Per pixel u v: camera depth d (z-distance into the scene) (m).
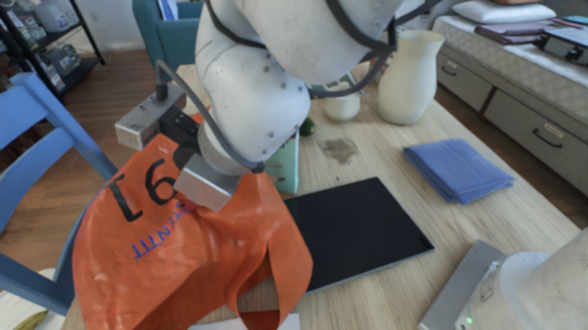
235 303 0.321
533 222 0.452
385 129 0.665
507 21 2.057
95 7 3.049
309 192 0.512
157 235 0.372
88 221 0.356
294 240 0.384
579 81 1.368
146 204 0.390
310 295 0.369
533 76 1.578
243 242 0.400
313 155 0.595
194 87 0.861
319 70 0.168
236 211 0.384
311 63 0.164
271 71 0.210
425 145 0.575
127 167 0.383
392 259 0.396
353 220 0.449
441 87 2.463
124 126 0.244
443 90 2.418
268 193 0.399
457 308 0.338
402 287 0.375
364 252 0.404
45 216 1.423
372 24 0.150
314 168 0.563
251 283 0.378
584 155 1.356
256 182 0.395
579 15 2.014
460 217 0.462
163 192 0.408
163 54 2.247
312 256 0.399
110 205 0.365
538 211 0.469
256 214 0.384
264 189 0.398
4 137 0.515
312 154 0.597
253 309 0.357
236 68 0.212
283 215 0.396
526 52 1.660
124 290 0.311
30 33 2.068
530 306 0.267
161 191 0.407
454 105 2.216
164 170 0.407
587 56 1.449
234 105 0.213
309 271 0.369
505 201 0.487
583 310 0.225
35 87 0.567
